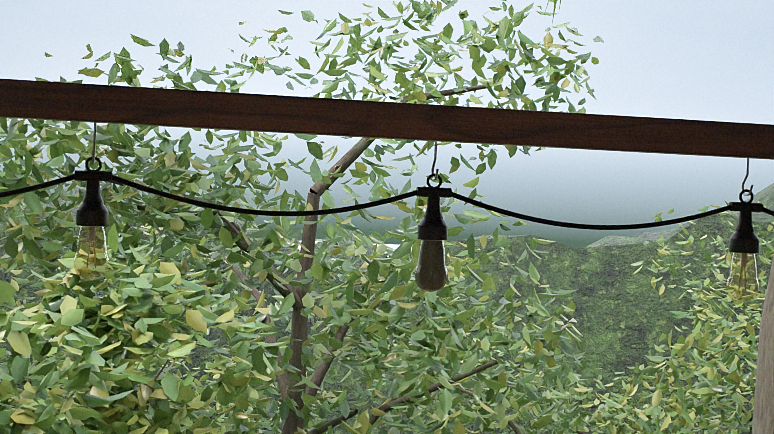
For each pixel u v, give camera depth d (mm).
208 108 1649
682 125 1758
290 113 1667
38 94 1613
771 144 1781
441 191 1711
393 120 1690
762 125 1778
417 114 1696
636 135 1747
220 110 1652
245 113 1657
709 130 1765
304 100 1670
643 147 1749
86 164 1636
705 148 1764
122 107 1631
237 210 1668
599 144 1739
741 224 1784
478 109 1709
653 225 1765
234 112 1655
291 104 1667
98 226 1631
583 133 1735
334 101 1677
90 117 1624
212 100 1650
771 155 1781
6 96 1607
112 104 1629
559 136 1729
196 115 1647
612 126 1741
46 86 1615
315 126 1673
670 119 1756
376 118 1686
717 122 1767
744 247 1772
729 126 1770
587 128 1735
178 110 1643
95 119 1625
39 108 1613
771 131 1781
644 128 1749
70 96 1620
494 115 1713
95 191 1632
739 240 1775
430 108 1698
